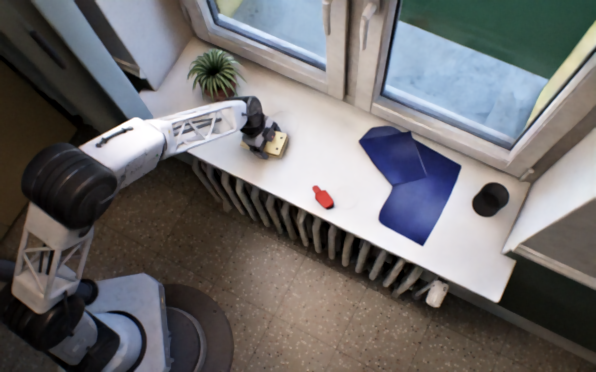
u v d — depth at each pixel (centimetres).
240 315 240.8
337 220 166.0
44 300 111.6
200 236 252.8
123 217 257.9
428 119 161.1
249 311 241.0
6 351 242.4
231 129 147.0
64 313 116.6
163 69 182.2
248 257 248.4
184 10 167.8
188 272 248.0
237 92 181.3
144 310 174.7
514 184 166.0
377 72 147.5
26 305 114.5
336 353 233.4
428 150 170.6
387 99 163.8
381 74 149.8
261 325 238.9
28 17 119.3
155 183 262.1
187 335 223.9
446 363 229.5
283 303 241.2
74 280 117.5
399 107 162.9
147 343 171.5
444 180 167.4
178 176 262.5
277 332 237.6
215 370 229.9
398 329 234.8
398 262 178.7
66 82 141.8
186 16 170.7
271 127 166.7
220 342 233.3
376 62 142.2
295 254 247.5
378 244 163.1
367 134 172.4
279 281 244.2
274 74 182.5
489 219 163.2
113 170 106.4
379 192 167.8
